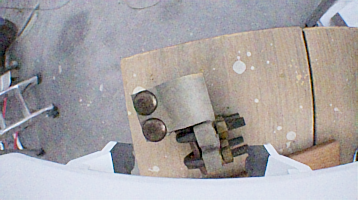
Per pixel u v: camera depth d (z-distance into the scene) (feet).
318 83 0.505
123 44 3.816
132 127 0.741
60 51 4.556
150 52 0.679
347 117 0.476
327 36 0.471
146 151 0.734
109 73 4.015
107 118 4.177
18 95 4.180
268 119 0.574
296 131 0.546
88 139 4.494
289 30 0.514
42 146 5.480
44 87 5.000
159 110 0.495
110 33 3.900
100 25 3.976
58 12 4.504
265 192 0.189
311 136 0.529
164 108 0.493
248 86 0.583
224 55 0.596
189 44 0.628
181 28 3.375
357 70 0.444
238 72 0.588
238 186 0.205
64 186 0.188
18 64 5.695
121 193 0.192
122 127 4.061
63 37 4.471
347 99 0.471
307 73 0.513
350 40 0.439
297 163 0.283
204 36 3.260
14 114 6.245
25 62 5.423
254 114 0.587
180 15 3.348
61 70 4.594
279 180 0.207
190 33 3.334
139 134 0.734
